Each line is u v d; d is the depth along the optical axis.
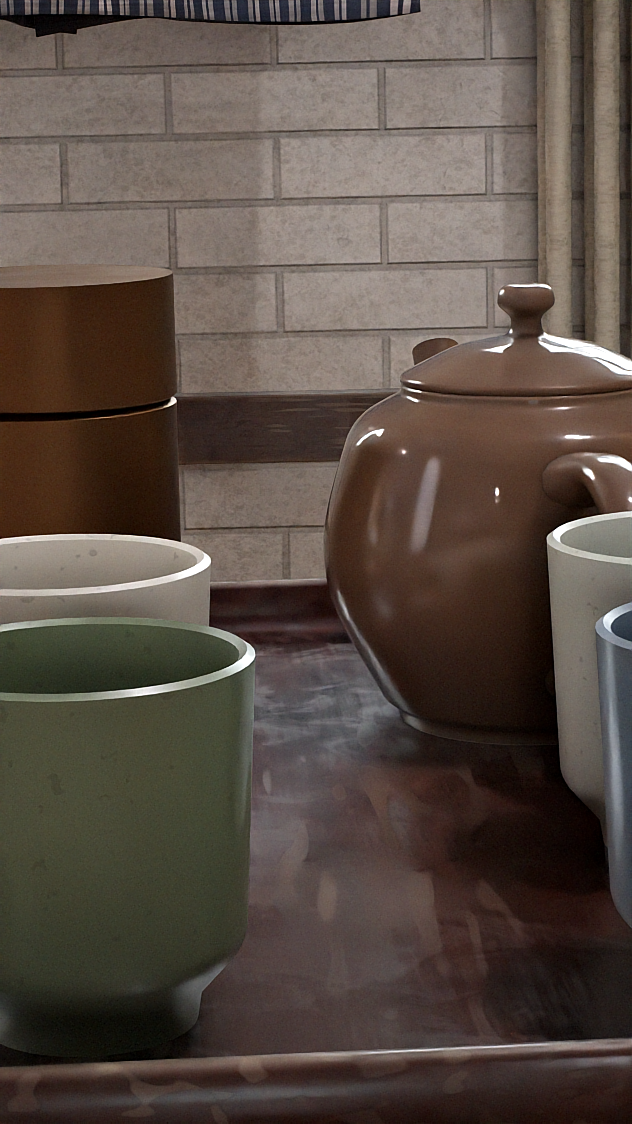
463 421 0.722
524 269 2.805
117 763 0.500
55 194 2.790
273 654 0.852
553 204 2.647
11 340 0.751
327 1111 0.476
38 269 0.803
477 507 0.711
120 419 0.762
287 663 0.839
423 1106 0.477
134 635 0.558
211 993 0.555
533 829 0.662
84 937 0.507
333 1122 0.476
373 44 2.762
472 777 0.709
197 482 2.846
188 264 2.804
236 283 2.807
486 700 0.729
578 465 0.693
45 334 0.750
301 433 2.419
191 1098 0.473
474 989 0.554
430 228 2.797
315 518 2.854
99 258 2.802
